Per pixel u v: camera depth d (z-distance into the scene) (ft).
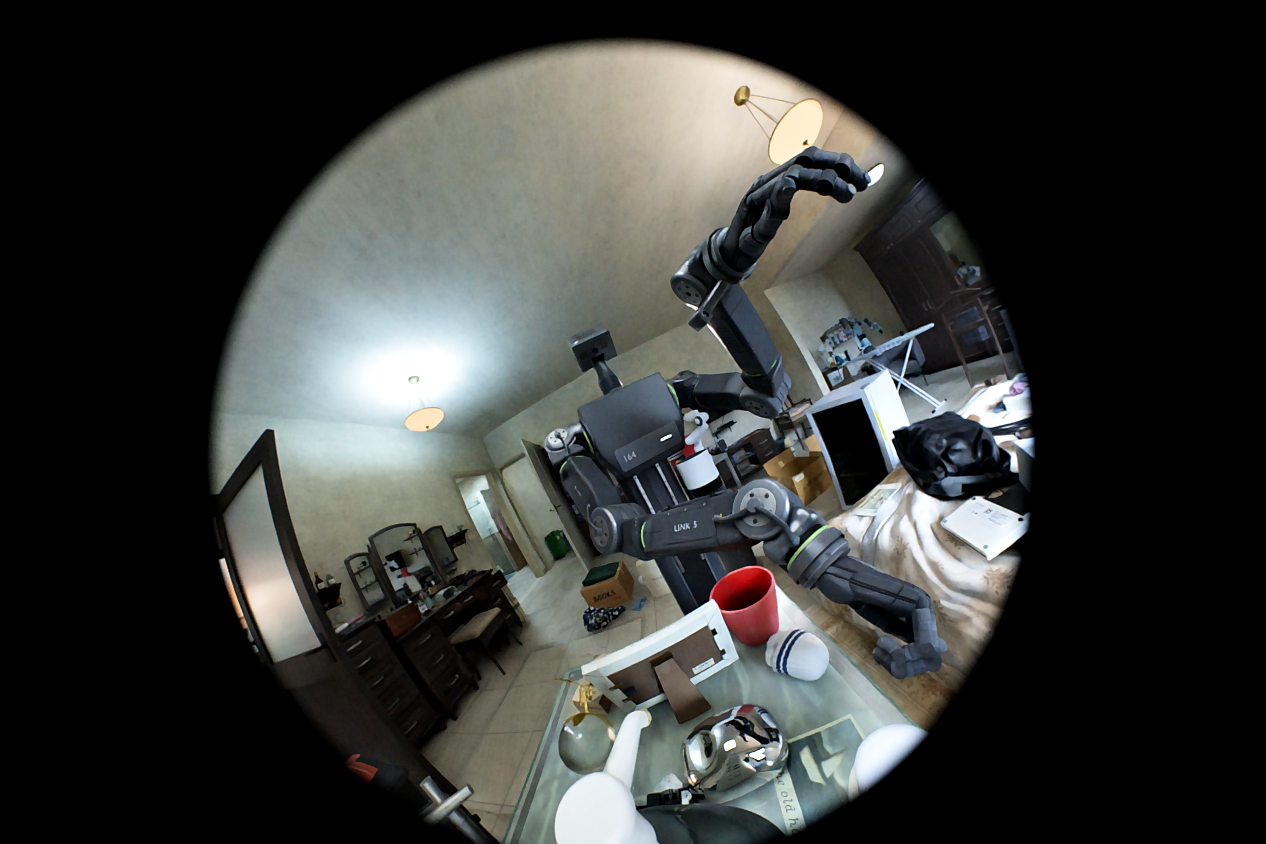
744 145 3.314
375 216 2.125
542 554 13.704
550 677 4.398
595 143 2.737
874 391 3.357
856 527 2.174
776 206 0.341
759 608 0.909
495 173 2.601
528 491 16.510
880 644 0.333
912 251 5.651
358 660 2.702
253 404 2.724
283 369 2.856
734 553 4.881
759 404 1.451
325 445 4.687
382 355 4.658
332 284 2.493
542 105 1.862
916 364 7.035
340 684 1.785
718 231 0.640
